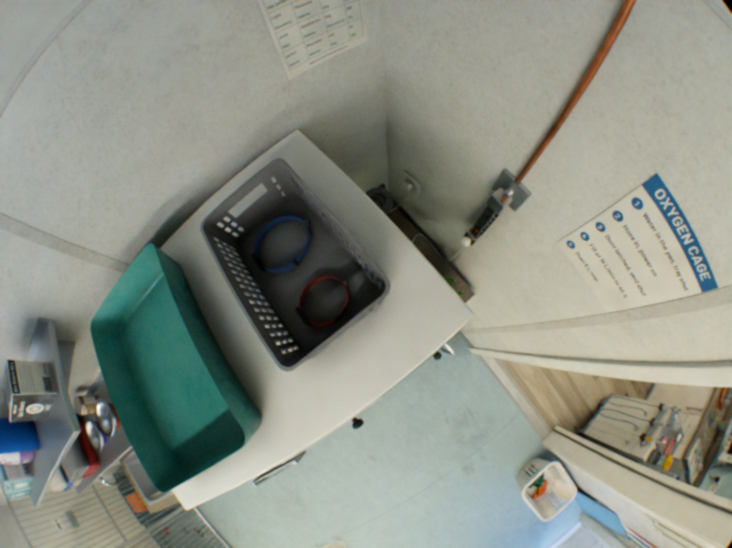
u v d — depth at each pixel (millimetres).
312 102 504
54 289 316
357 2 325
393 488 1602
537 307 684
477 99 390
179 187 446
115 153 283
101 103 203
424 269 400
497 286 846
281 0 257
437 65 396
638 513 425
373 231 424
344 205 441
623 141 200
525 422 1591
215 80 322
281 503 1645
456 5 248
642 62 101
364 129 696
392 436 1711
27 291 247
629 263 297
